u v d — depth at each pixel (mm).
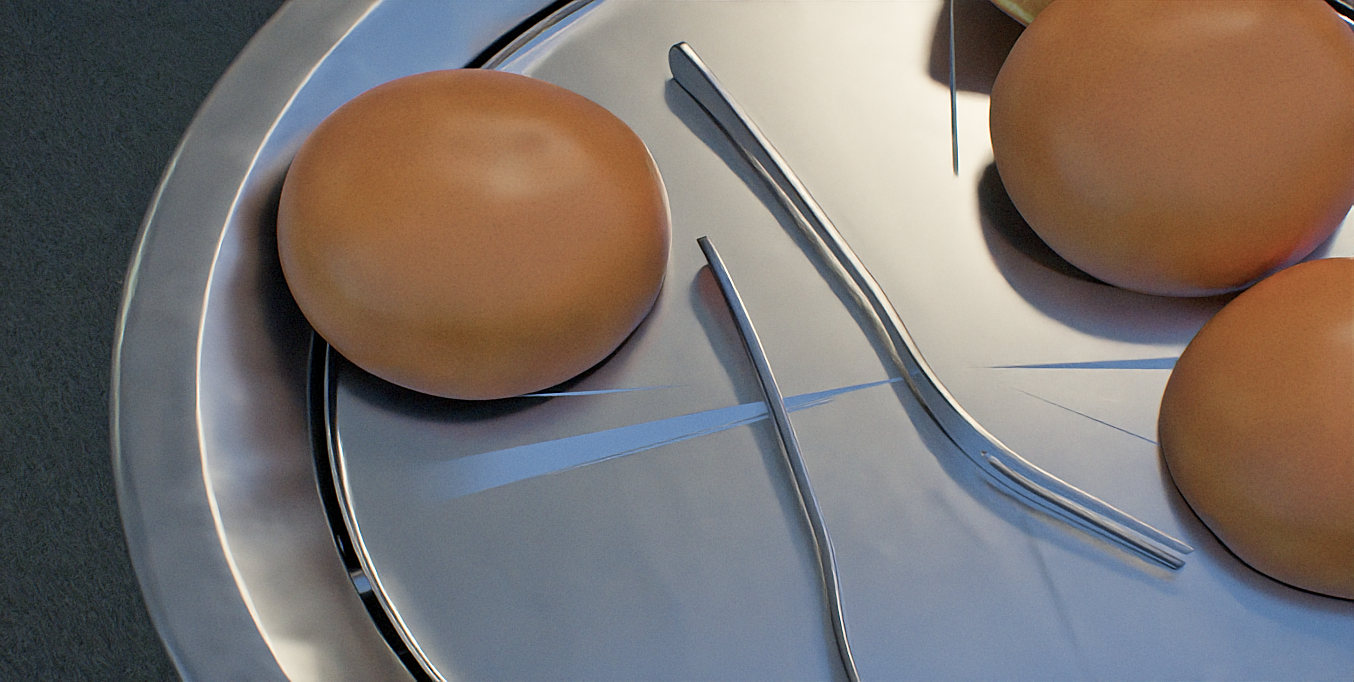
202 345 461
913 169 494
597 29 510
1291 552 441
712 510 460
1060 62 463
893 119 499
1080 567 454
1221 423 445
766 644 448
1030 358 474
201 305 465
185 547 441
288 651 433
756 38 509
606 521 460
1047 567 454
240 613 435
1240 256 463
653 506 461
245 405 460
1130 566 454
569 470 465
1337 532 435
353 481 464
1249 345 448
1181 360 464
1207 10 459
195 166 479
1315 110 456
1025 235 486
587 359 466
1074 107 459
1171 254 463
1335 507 434
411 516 461
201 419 453
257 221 476
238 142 482
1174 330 476
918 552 456
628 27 511
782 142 497
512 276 447
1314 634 447
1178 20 458
